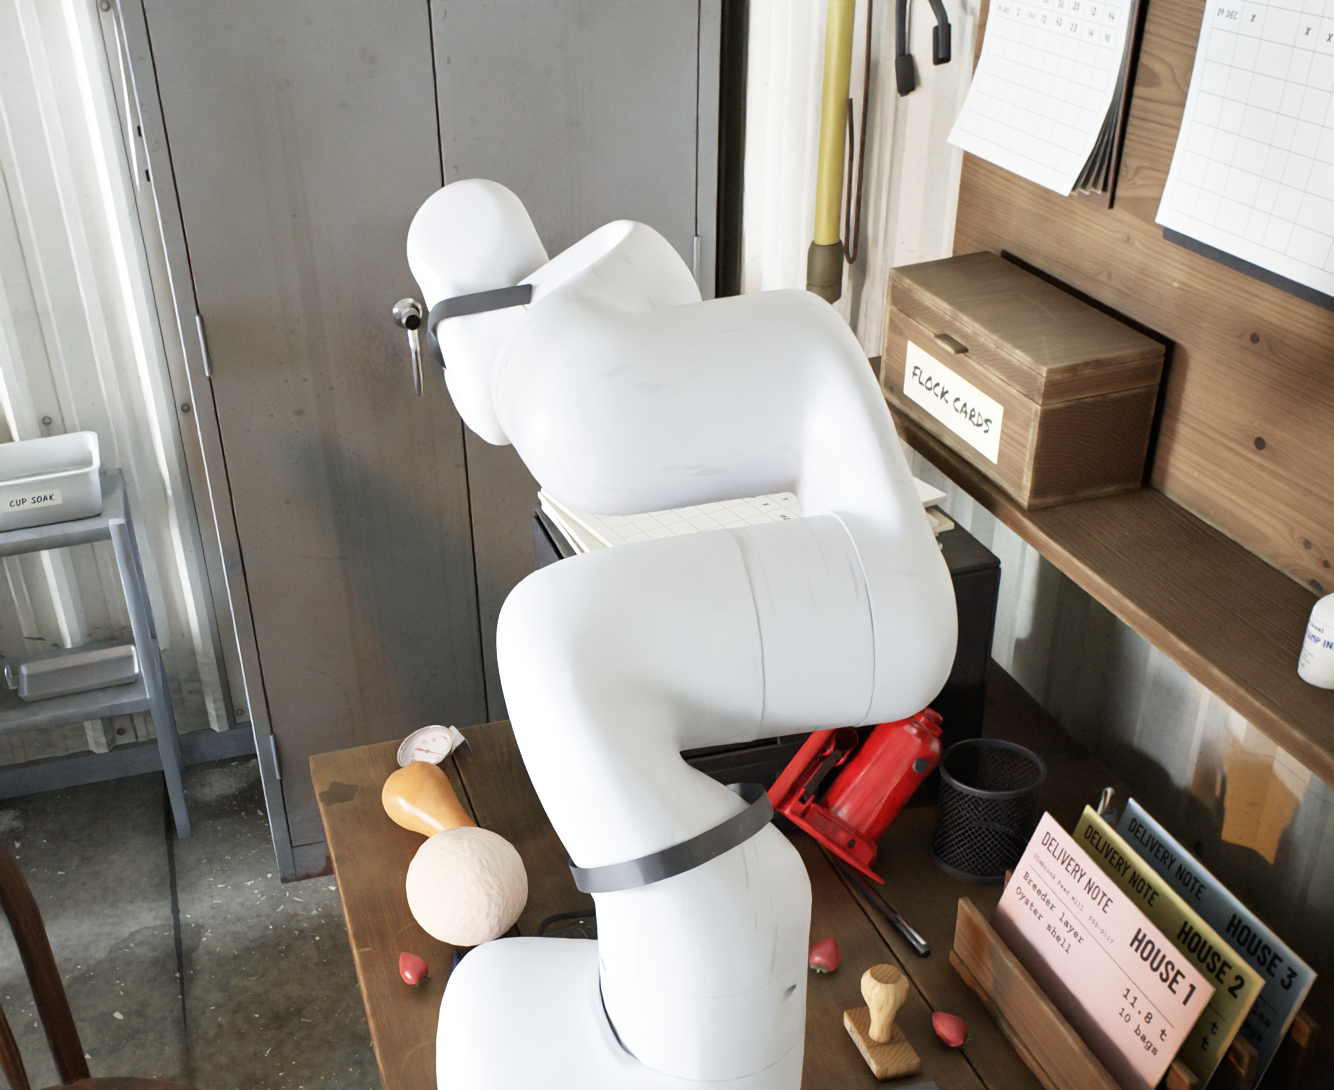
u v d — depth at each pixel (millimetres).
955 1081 1193
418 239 935
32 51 2380
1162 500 1351
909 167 1754
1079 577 1282
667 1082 652
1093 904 1160
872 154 1867
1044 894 1211
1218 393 1271
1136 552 1283
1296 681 1113
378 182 2127
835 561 595
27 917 1657
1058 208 1444
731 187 2327
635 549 612
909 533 599
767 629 589
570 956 692
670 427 645
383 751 1638
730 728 608
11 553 2502
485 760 1605
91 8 2358
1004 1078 1192
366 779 1598
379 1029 1295
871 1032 1211
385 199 2140
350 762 1627
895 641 591
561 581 604
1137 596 1227
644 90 2129
